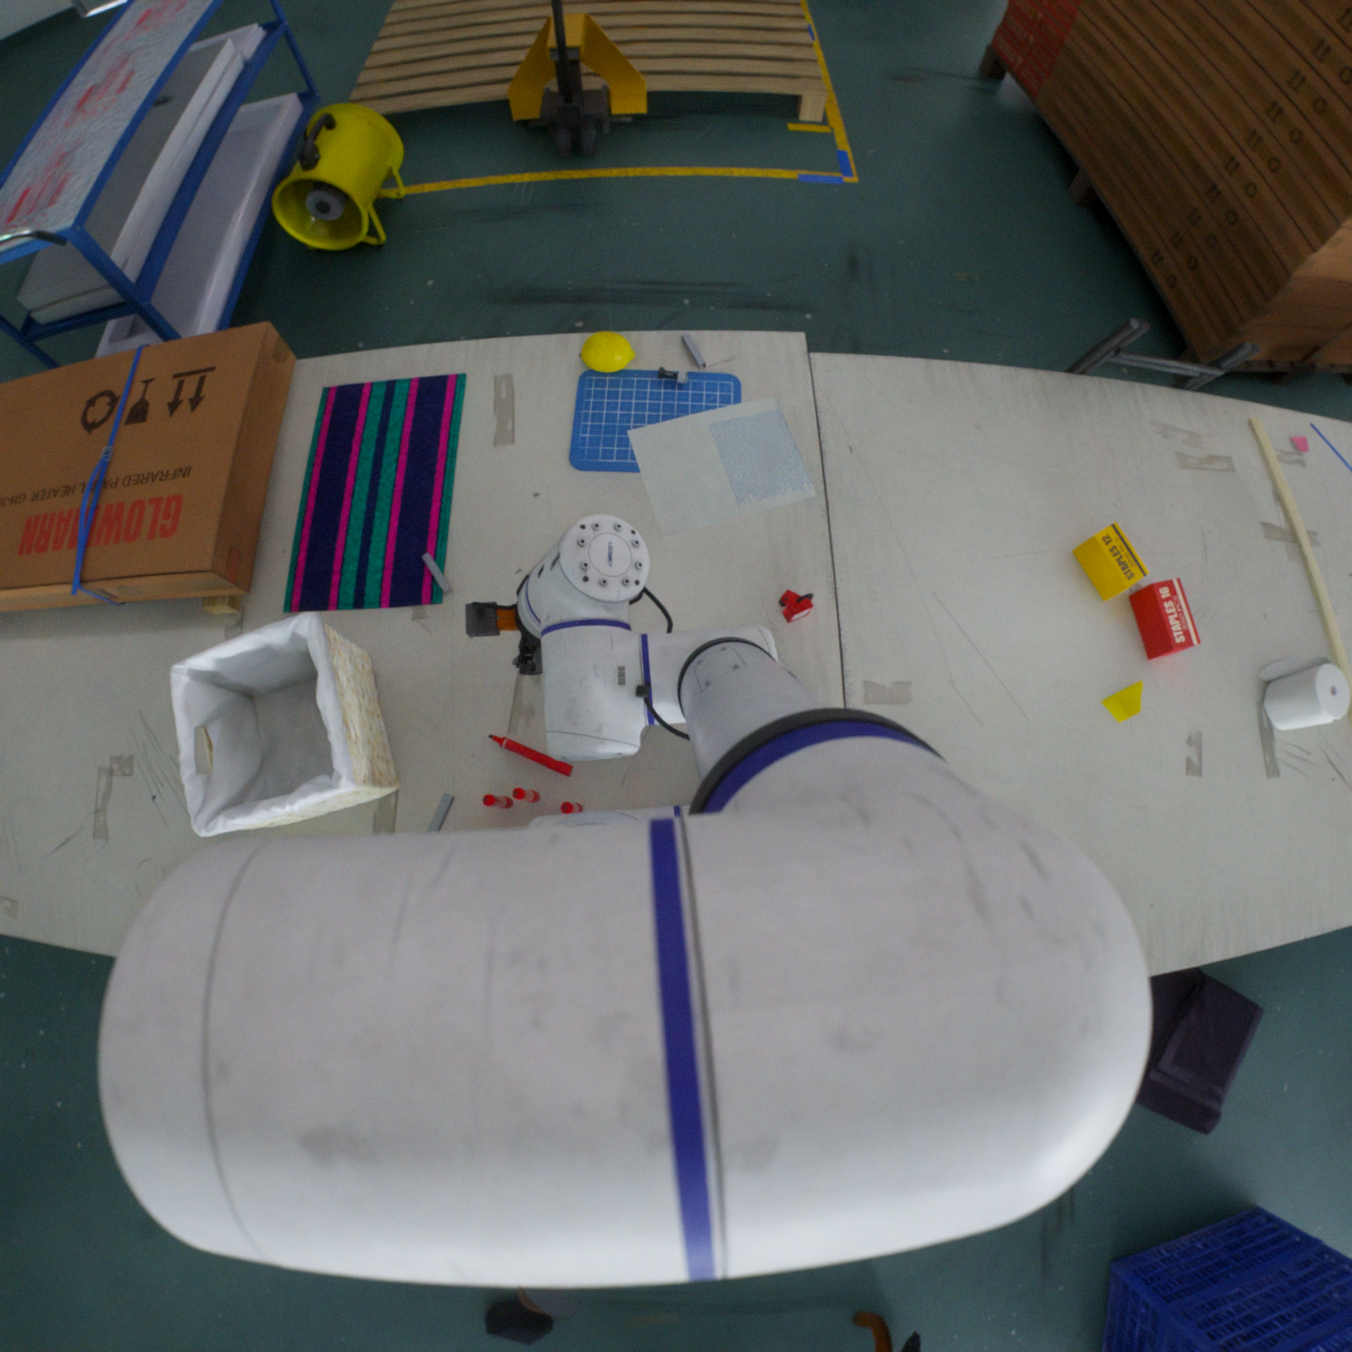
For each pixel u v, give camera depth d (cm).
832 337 207.5
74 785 102.5
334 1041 12.7
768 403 119.6
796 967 13.6
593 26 188.7
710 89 221.1
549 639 72.0
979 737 106.6
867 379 121.4
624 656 70.6
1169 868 101.5
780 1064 12.6
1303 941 164.2
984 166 231.6
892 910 14.4
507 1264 12.2
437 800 103.6
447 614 110.3
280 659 95.3
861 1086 12.3
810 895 14.9
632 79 211.9
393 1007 13.2
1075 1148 12.4
